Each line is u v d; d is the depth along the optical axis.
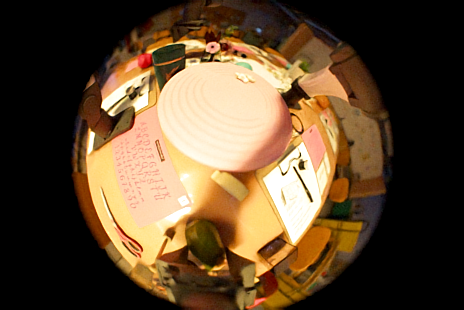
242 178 0.194
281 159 0.229
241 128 0.137
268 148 0.145
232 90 0.152
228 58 0.299
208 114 0.127
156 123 0.160
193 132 0.115
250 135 0.139
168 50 0.073
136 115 0.144
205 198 0.164
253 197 0.192
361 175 0.969
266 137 0.148
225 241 0.150
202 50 0.277
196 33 0.522
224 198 0.174
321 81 0.084
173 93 0.116
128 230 0.076
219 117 0.131
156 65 0.090
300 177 0.234
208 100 0.132
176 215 0.138
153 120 0.158
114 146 0.106
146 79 0.158
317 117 0.442
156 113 0.163
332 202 1.742
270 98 0.181
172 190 0.147
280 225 0.196
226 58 0.294
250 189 0.194
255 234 0.172
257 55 0.438
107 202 0.066
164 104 0.109
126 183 0.110
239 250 0.151
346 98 0.050
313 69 1.406
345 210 1.101
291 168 0.237
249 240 0.165
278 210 0.197
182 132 0.110
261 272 0.137
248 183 0.196
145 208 0.116
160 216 0.124
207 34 0.093
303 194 0.236
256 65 0.339
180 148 0.106
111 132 0.095
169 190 0.145
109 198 0.074
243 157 0.128
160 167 0.148
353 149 1.340
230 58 0.303
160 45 0.223
